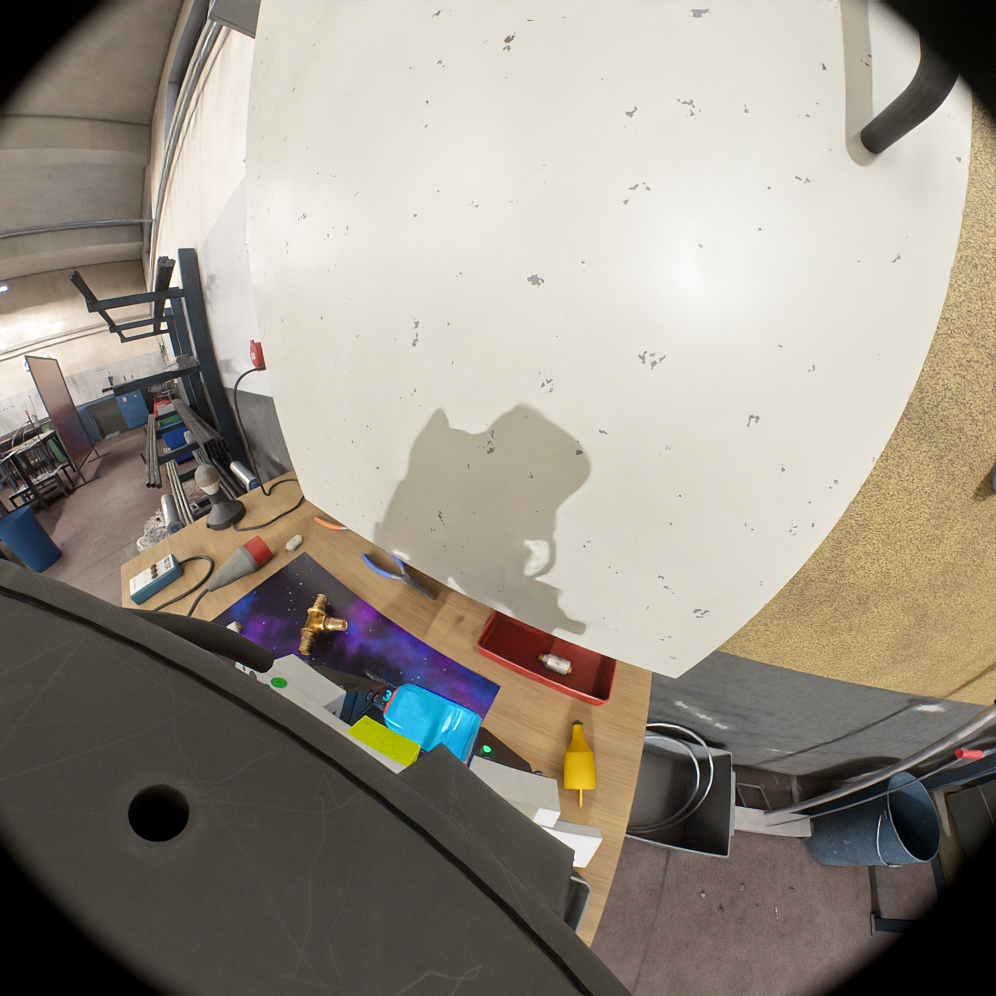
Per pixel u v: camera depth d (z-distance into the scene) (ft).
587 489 0.468
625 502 0.442
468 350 0.453
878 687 0.538
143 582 0.943
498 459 0.534
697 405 0.318
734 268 0.214
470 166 0.284
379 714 0.833
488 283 0.378
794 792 1.068
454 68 0.184
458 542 0.728
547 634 1.213
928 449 0.293
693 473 0.361
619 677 1.006
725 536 0.370
